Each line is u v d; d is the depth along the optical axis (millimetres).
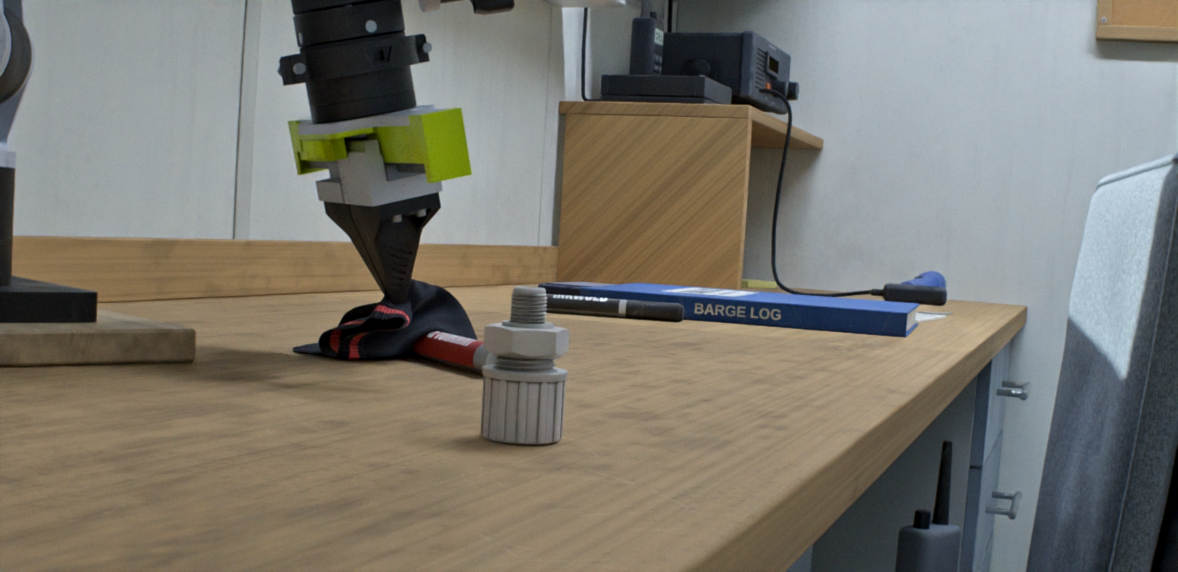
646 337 959
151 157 1030
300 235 1238
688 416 554
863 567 1717
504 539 318
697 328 1083
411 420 497
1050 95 2016
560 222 1797
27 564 265
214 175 1108
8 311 605
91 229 973
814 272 2176
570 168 1788
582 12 1846
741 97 1902
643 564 302
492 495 369
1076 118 2002
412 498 358
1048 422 2040
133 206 1015
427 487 374
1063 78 2007
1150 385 878
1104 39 1964
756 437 506
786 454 469
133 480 356
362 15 647
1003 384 1906
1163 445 876
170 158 1052
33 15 895
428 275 1457
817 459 462
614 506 364
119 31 980
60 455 383
